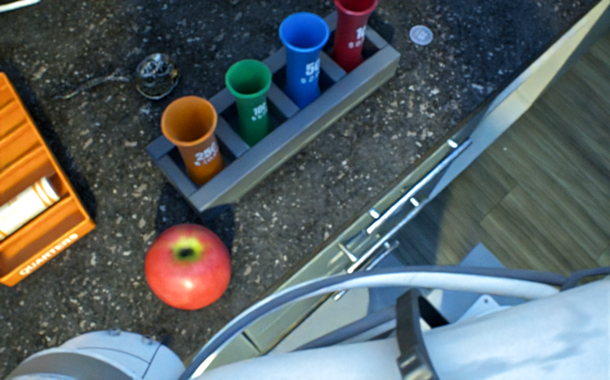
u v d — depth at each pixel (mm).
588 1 589
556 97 1584
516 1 583
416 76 543
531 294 162
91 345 238
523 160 1506
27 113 499
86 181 495
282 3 571
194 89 531
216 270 411
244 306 459
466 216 1443
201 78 536
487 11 576
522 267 1397
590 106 1578
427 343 123
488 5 579
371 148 513
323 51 533
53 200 470
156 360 241
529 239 1424
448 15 572
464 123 551
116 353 233
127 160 503
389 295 1351
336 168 505
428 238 1420
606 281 123
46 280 461
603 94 1596
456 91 538
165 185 495
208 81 535
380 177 503
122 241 476
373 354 125
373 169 506
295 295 205
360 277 196
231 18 563
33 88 529
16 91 520
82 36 553
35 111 520
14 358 436
